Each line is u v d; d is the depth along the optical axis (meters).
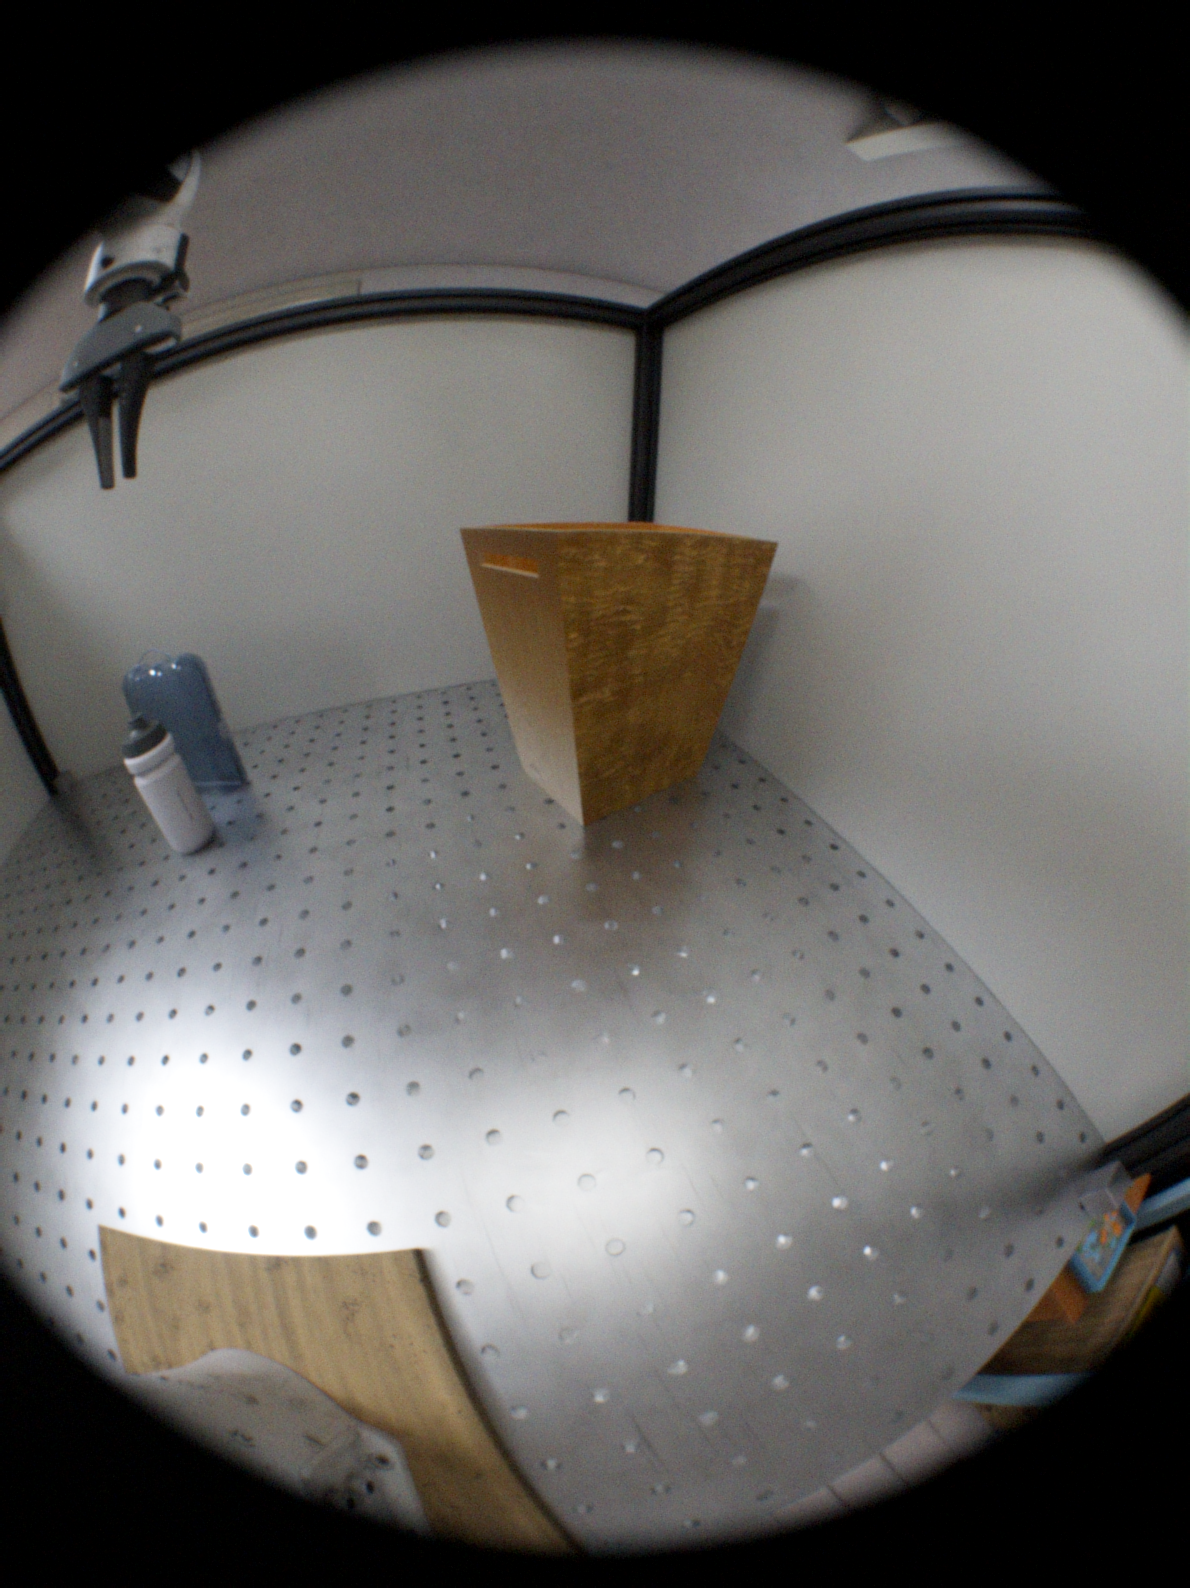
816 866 0.478
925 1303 0.108
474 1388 0.093
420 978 0.352
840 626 0.450
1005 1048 0.265
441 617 0.774
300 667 0.714
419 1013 0.325
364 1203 0.193
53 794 0.515
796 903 0.433
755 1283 0.159
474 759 0.641
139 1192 0.127
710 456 0.558
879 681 0.418
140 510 0.398
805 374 0.343
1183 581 0.093
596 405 0.620
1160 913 0.148
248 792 0.558
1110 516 0.133
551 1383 0.103
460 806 0.550
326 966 0.349
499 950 0.383
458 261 0.576
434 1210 0.200
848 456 0.351
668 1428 0.069
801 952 0.385
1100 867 0.208
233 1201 0.162
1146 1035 0.139
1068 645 0.211
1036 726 0.258
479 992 0.347
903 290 0.171
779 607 0.536
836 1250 0.167
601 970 0.371
